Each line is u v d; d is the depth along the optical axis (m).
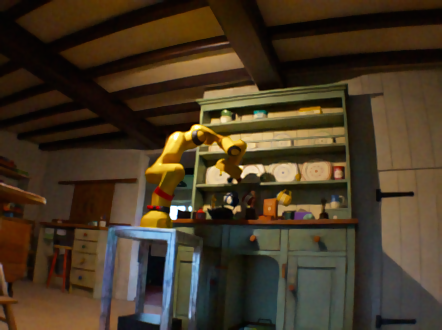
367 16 1.953
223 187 2.585
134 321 1.503
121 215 4.221
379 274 2.100
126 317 1.538
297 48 2.430
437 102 2.276
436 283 1.929
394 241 2.128
